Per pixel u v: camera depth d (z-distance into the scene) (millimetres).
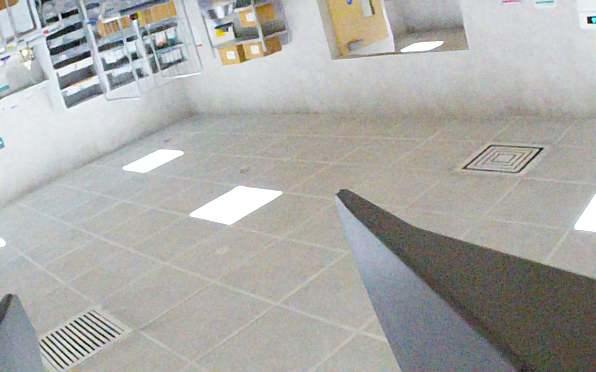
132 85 8231
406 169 4566
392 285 99
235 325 3118
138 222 5083
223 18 1898
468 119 5297
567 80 4493
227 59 7131
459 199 3808
